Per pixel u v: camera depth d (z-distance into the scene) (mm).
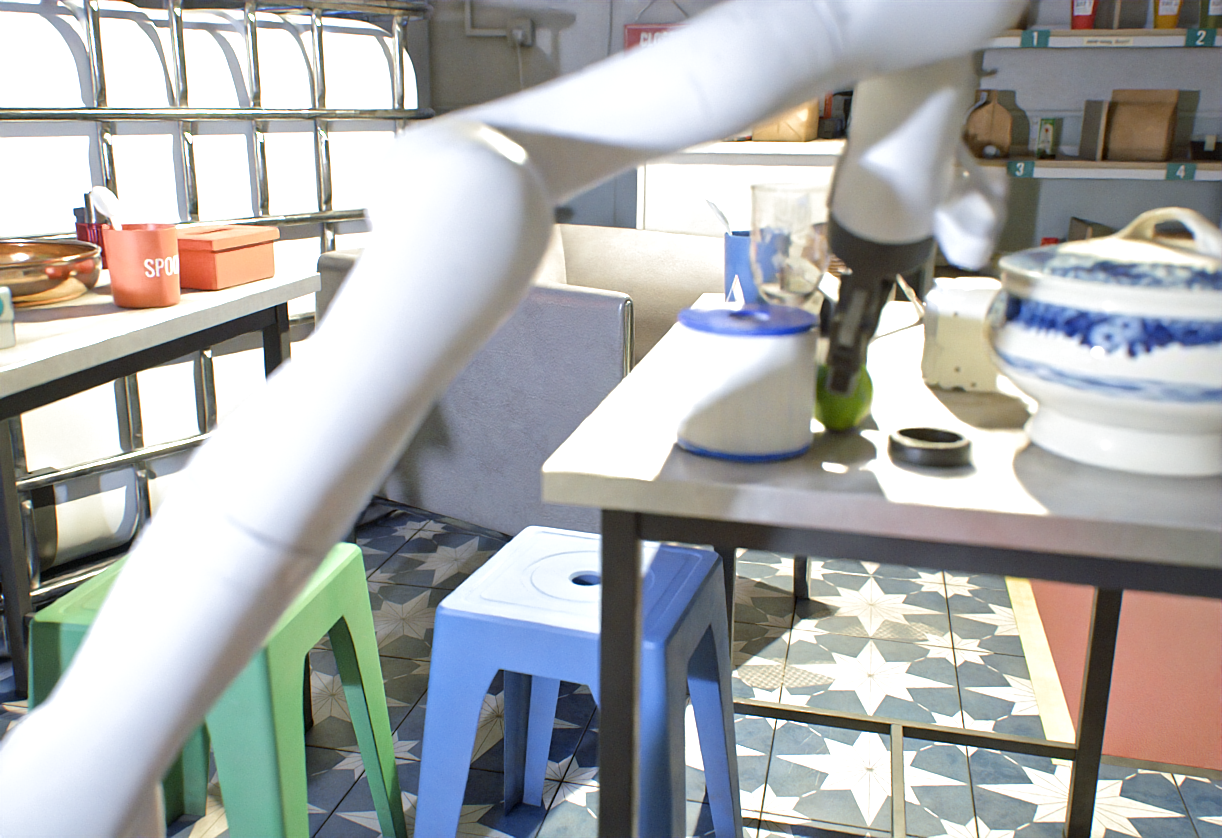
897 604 2343
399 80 2556
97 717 620
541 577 1354
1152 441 832
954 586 2435
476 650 1266
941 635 2214
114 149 2092
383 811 1588
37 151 1986
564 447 881
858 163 736
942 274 3628
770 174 2603
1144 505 771
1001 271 3562
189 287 1545
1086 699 1538
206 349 2291
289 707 1251
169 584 608
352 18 2840
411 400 604
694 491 807
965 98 696
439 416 1916
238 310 1497
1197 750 1835
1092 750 1554
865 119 716
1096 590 1507
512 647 1250
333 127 2461
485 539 2651
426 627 2216
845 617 2280
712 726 1525
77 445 2131
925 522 774
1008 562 809
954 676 2060
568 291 1712
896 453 853
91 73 2025
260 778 1224
